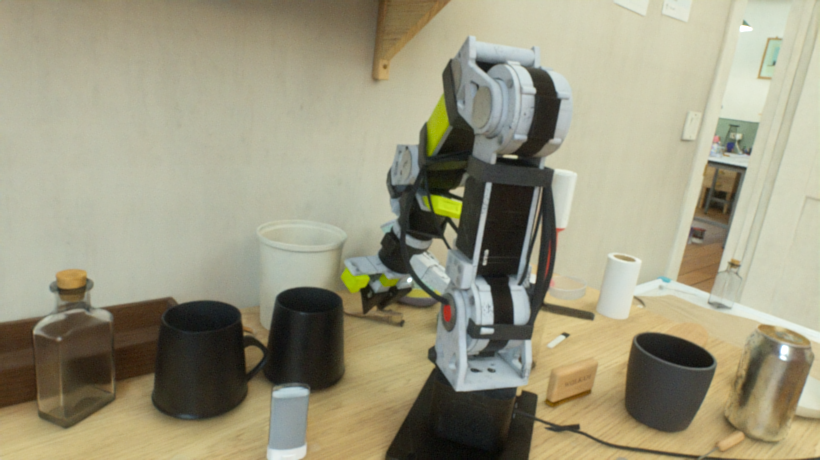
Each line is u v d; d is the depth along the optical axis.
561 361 0.731
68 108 0.584
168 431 0.499
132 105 0.624
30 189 0.581
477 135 0.500
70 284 0.469
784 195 2.242
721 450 0.570
